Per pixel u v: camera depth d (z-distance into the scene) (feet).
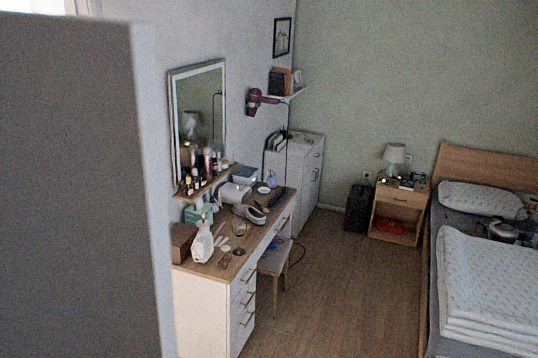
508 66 10.321
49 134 1.666
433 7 10.380
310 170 11.682
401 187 11.237
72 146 1.648
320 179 13.446
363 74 11.637
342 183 13.225
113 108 1.497
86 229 1.824
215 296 6.557
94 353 2.214
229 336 6.837
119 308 1.972
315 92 12.336
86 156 1.643
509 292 7.262
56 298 2.130
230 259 6.762
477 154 11.278
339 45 11.551
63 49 1.469
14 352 2.536
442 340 6.595
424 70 11.038
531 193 11.332
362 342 8.508
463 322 6.423
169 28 6.095
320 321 8.996
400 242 12.021
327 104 12.354
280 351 8.180
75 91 1.528
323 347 8.332
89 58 1.445
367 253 11.508
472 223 10.159
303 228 12.562
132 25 1.342
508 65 10.312
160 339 1.957
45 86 1.570
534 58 10.061
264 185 9.487
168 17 6.019
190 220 7.511
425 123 11.577
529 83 10.308
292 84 10.692
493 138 11.112
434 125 11.514
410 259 11.351
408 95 11.437
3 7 9.268
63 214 1.838
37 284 2.140
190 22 6.600
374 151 12.425
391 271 10.800
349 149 12.680
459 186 10.965
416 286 10.284
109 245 1.812
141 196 1.624
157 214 1.708
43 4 12.871
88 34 1.406
